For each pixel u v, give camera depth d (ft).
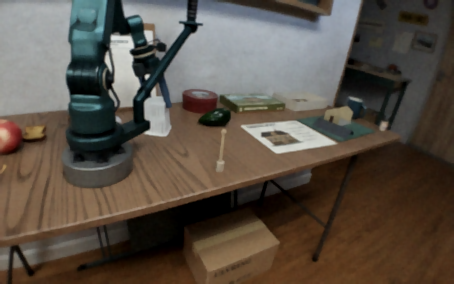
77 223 1.241
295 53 4.162
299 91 4.302
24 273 3.117
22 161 1.657
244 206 5.235
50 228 1.173
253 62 3.795
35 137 1.947
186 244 3.698
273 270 3.848
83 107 1.377
